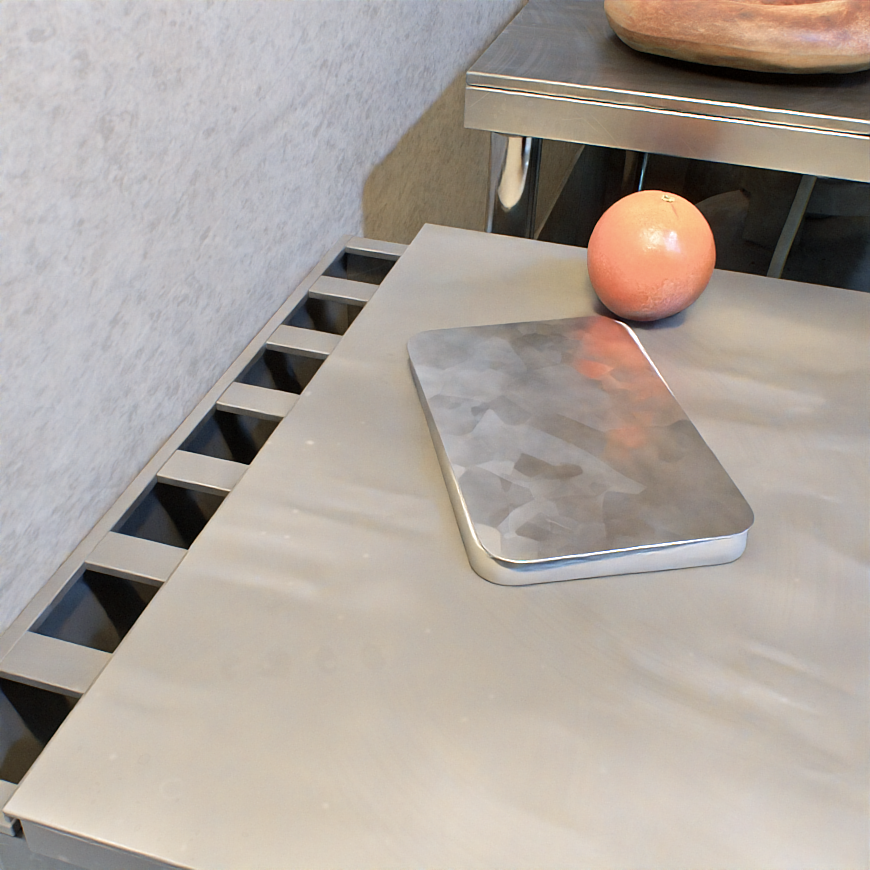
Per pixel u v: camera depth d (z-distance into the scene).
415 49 0.939
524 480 0.532
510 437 0.560
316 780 0.411
